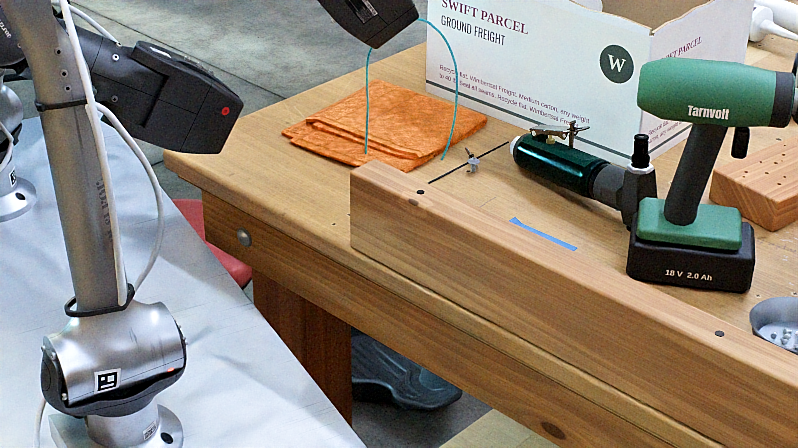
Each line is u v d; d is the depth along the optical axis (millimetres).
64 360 1059
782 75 1140
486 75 1535
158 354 1095
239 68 3871
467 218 1170
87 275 1056
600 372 1106
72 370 1060
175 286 1384
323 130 1500
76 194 1029
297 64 3903
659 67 1154
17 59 1165
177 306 1352
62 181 1027
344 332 1603
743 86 1133
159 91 1236
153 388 1110
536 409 1227
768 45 1761
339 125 1499
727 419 1024
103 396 1118
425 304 1237
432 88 1605
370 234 1260
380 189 1223
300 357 1558
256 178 1414
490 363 1249
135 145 1049
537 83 1487
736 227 1218
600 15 1390
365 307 1359
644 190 1297
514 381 1234
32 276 1397
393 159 1442
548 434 1228
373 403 2504
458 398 2408
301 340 1545
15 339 1297
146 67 1222
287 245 1418
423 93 1611
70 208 1035
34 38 978
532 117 1512
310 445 1164
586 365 1115
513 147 1439
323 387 1613
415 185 1222
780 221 1329
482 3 1496
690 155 1185
